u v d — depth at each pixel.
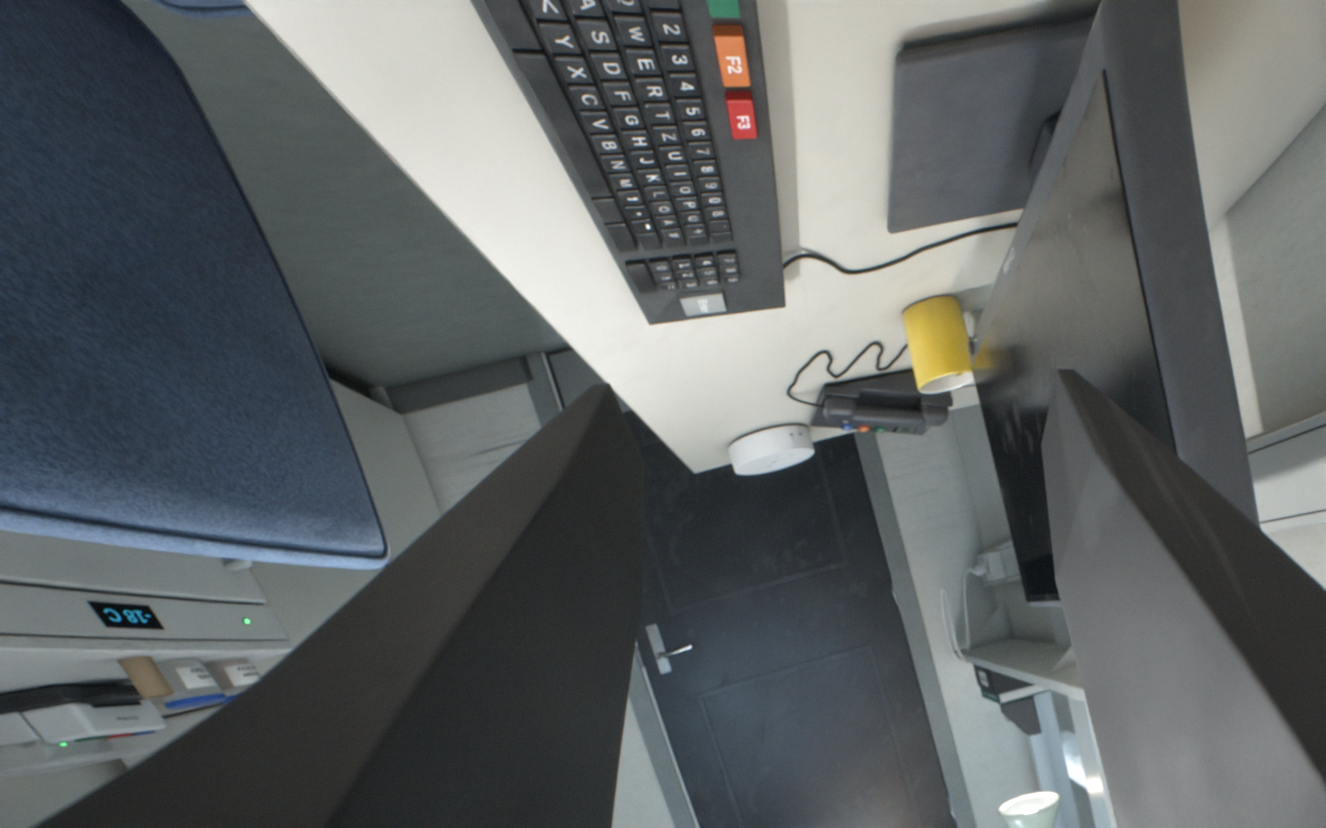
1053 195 0.446
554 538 0.052
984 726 2.793
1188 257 0.368
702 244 0.557
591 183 0.460
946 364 0.869
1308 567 0.877
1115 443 0.058
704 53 0.383
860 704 2.691
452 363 2.088
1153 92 0.344
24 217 0.491
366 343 1.870
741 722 2.624
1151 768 0.061
